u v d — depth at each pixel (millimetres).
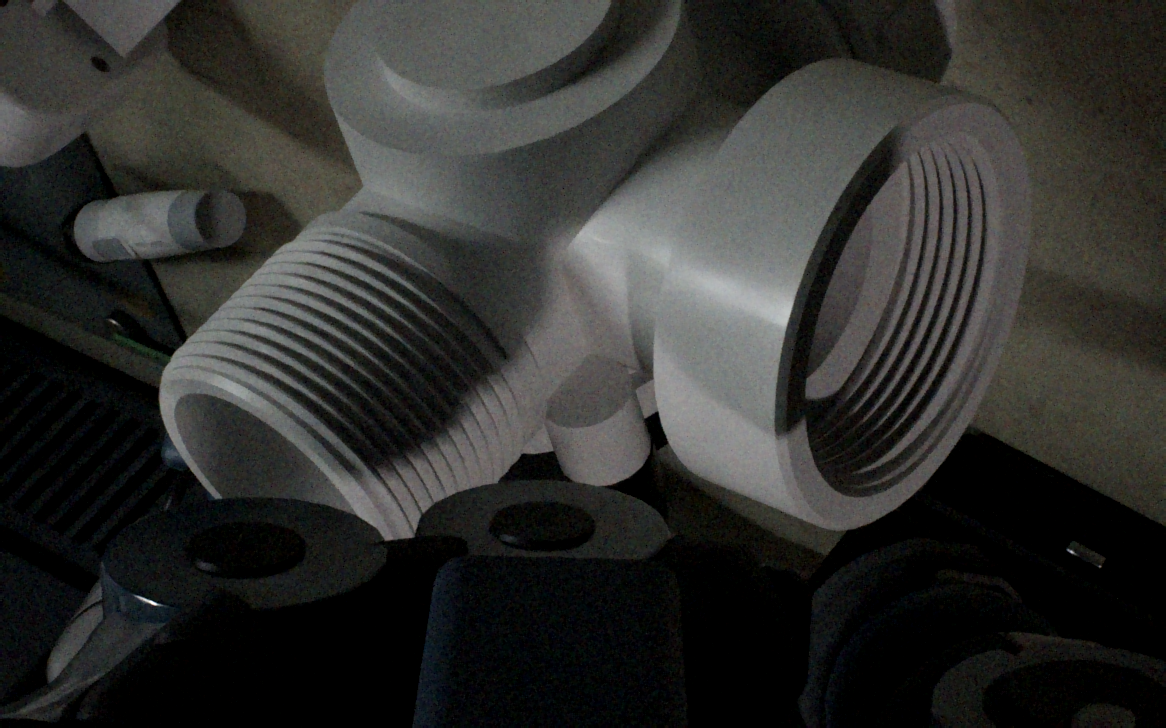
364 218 316
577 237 317
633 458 330
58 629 691
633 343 318
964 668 211
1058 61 411
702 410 299
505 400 314
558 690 128
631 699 127
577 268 318
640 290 312
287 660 187
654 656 132
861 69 307
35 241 745
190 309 713
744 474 303
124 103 644
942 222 331
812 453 326
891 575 234
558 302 320
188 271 695
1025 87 420
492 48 313
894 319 336
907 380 334
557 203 312
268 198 631
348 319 305
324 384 300
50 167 698
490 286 314
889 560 236
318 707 187
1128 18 393
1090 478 491
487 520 208
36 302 781
